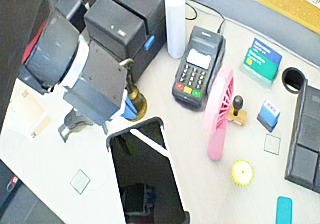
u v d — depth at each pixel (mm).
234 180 683
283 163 691
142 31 720
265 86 773
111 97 453
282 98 763
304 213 639
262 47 780
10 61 176
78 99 453
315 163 659
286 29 814
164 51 846
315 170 656
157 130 708
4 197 1379
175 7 699
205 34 780
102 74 455
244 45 840
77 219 665
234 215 650
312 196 653
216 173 692
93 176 706
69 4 759
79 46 434
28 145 749
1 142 757
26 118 782
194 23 883
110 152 692
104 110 465
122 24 707
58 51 403
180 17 726
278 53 760
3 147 750
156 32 781
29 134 762
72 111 725
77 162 723
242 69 798
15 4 186
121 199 646
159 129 708
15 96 815
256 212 649
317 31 739
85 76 428
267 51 775
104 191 690
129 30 698
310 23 737
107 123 762
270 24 837
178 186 647
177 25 741
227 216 650
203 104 769
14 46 182
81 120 713
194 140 730
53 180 706
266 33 867
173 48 803
